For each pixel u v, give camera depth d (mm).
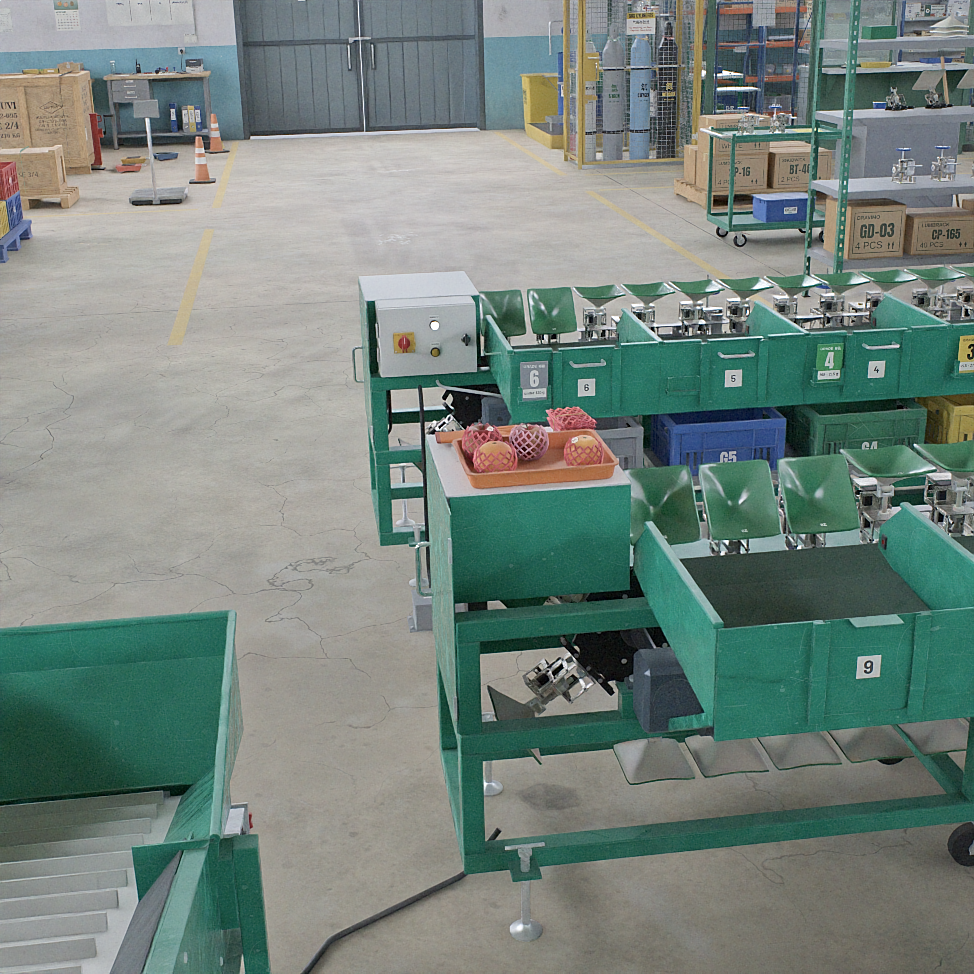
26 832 2119
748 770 2927
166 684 2369
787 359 3912
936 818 2874
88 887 1863
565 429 2832
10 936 1676
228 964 2136
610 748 3196
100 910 1772
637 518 2726
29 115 14673
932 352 3967
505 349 3823
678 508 2744
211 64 17788
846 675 2204
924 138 9707
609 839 2787
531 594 2658
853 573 2673
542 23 18185
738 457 4005
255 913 2140
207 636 2377
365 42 18281
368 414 4494
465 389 4211
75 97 14656
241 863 2105
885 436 4049
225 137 18123
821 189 7900
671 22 15498
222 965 2107
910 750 2996
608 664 2874
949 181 7895
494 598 2650
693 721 2402
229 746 2090
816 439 4016
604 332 4520
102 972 1548
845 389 3959
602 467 2607
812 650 2178
